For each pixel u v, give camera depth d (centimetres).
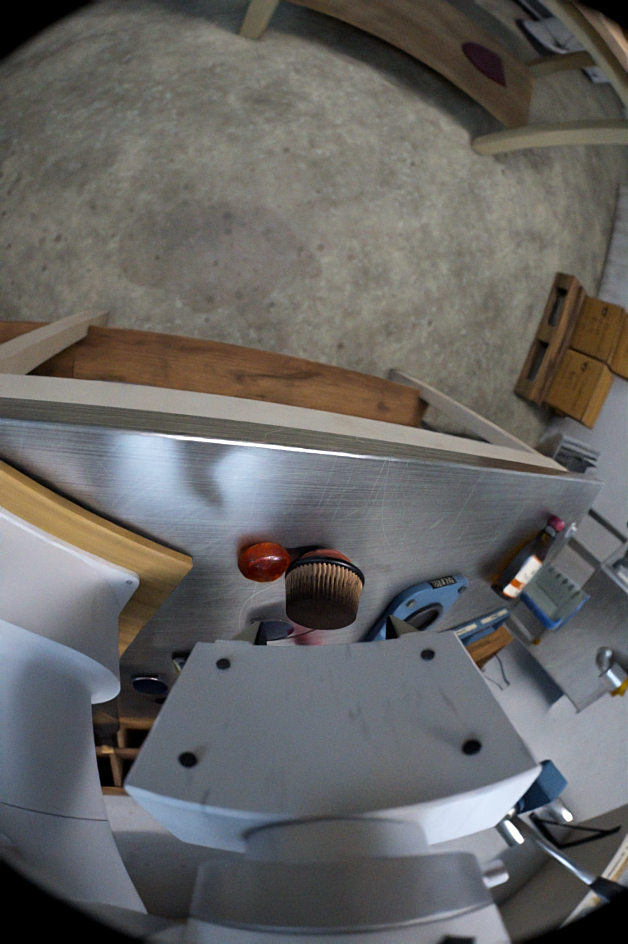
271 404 36.8
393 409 110.1
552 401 155.8
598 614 64.1
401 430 44.4
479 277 119.0
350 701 9.3
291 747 7.2
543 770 19.1
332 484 24.5
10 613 9.5
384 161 79.3
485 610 62.3
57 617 12.1
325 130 66.9
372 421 43.6
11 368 27.7
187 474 19.3
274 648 12.7
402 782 5.6
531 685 78.7
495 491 35.3
